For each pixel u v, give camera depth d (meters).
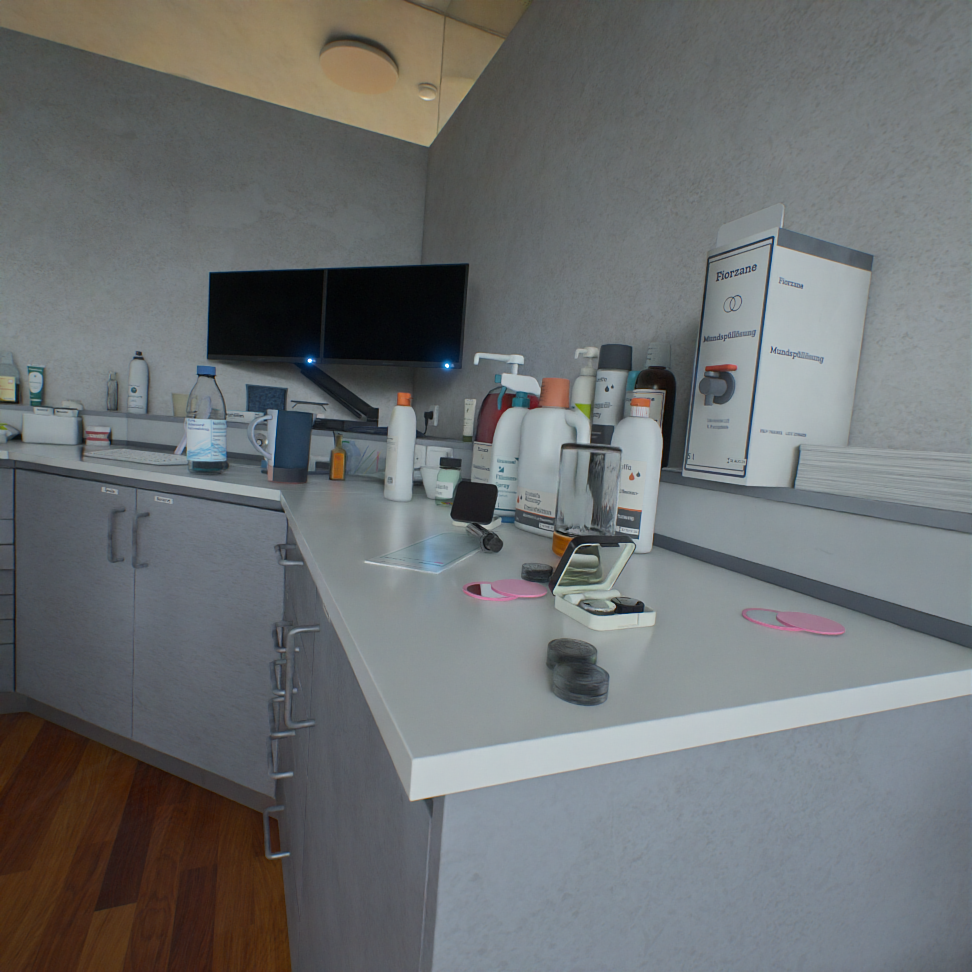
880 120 0.736
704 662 0.437
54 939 1.025
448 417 2.228
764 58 0.906
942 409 0.660
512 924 0.321
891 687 0.427
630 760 0.341
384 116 3.508
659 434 0.830
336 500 1.147
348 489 1.342
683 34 1.079
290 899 0.959
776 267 0.670
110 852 1.232
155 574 1.428
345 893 0.527
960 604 0.530
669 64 1.112
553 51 1.544
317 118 2.401
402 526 0.914
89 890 1.133
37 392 2.082
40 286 2.107
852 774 0.428
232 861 1.234
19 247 2.070
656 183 1.136
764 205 0.897
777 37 0.885
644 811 0.350
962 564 0.530
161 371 2.290
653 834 0.355
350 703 0.535
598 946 0.348
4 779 1.438
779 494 0.706
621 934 0.355
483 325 1.933
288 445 1.345
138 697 1.482
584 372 1.203
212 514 1.339
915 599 0.566
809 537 0.672
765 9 0.907
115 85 2.122
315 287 2.061
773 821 0.399
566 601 0.526
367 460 1.775
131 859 1.218
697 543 0.835
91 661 1.549
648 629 0.504
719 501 0.800
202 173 2.263
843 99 0.783
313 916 0.709
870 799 0.441
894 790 0.452
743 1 0.949
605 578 0.573
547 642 0.453
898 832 0.461
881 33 0.738
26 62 2.017
